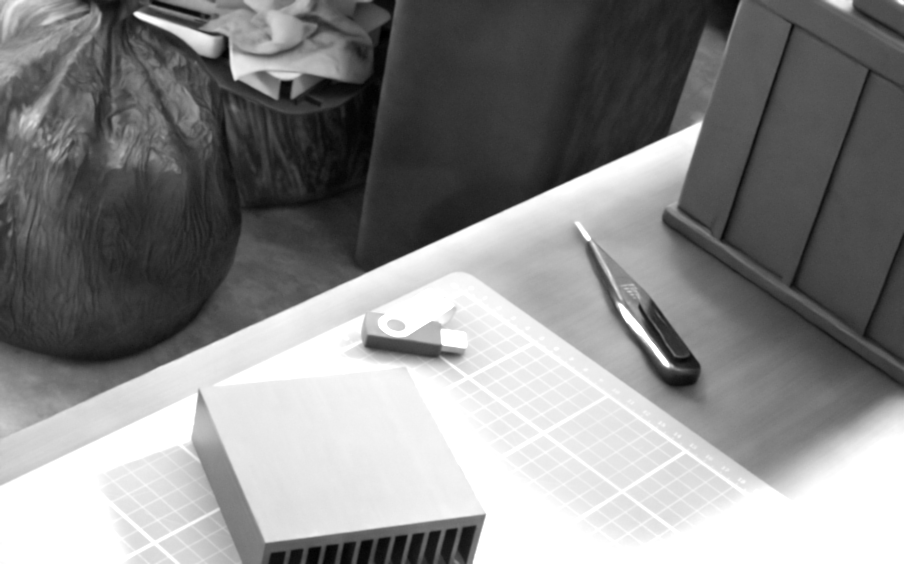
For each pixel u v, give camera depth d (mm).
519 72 2239
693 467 953
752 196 1081
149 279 2199
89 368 2249
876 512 956
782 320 1073
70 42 2151
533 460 935
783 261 1080
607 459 946
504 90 2260
